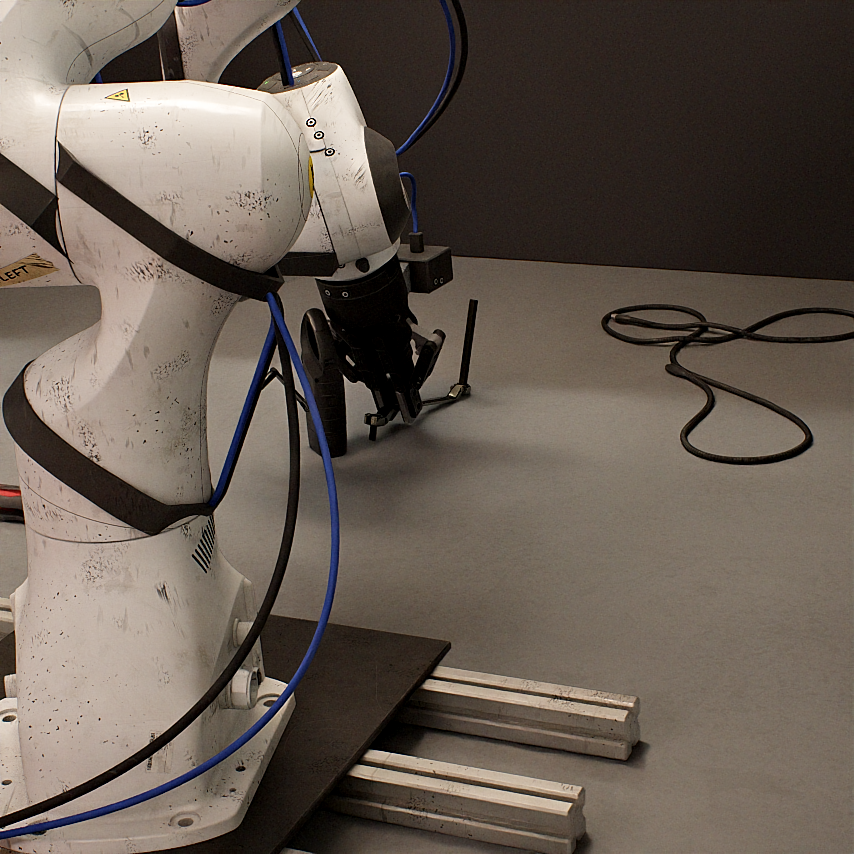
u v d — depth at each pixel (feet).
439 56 7.029
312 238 4.579
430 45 7.027
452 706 3.738
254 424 5.560
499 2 6.858
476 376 5.886
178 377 3.278
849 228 6.636
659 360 5.949
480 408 5.598
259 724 2.972
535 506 4.856
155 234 3.109
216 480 5.142
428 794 3.384
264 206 3.121
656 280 6.832
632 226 6.961
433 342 5.191
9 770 3.413
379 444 5.348
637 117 6.803
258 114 3.136
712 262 6.886
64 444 3.257
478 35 6.937
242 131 3.112
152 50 7.516
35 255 3.157
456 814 3.396
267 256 3.204
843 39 6.410
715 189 6.782
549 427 5.414
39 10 3.181
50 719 3.225
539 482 5.013
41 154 3.098
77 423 3.245
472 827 3.370
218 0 4.192
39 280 3.231
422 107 7.131
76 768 3.214
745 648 4.044
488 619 4.239
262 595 4.419
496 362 6.010
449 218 7.252
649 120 6.789
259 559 4.619
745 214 6.770
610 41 6.742
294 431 3.155
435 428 5.452
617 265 7.041
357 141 4.632
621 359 5.978
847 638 4.066
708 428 5.343
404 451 5.285
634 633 4.138
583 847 3.345
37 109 3.135
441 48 7.014
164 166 3.085
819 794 3.474
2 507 4.905
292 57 7.276
